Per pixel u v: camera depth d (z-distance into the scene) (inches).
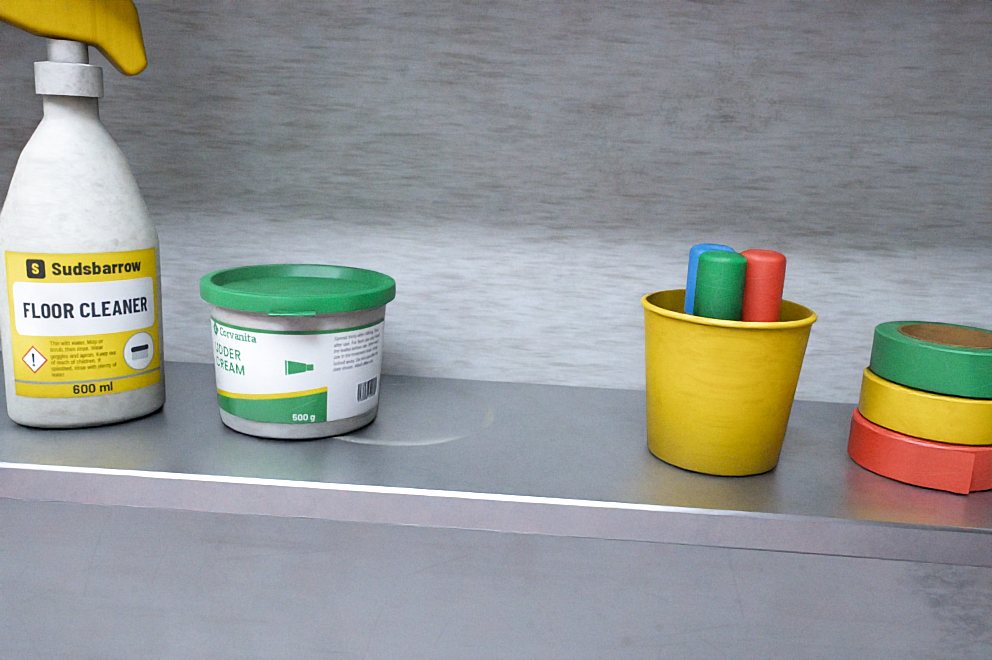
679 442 18.55
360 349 19.43
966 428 18.06
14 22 17.72
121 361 19.46
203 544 26.36
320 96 23.25
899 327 19.90
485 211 23.67
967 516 17.11
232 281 20.92
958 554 16.66
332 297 18.42
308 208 23.93
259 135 23.56
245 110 23.44
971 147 22.61
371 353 19.83
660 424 18.91
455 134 23.27
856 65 22.32
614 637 26.27
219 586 26.64
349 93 23.19
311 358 18.76
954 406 18.01
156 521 26.28
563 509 16.92
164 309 24.80
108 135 19.16
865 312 23.70
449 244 23.93
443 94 23.05
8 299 18.58
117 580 26.79
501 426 20.87
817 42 22.26
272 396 18.89
